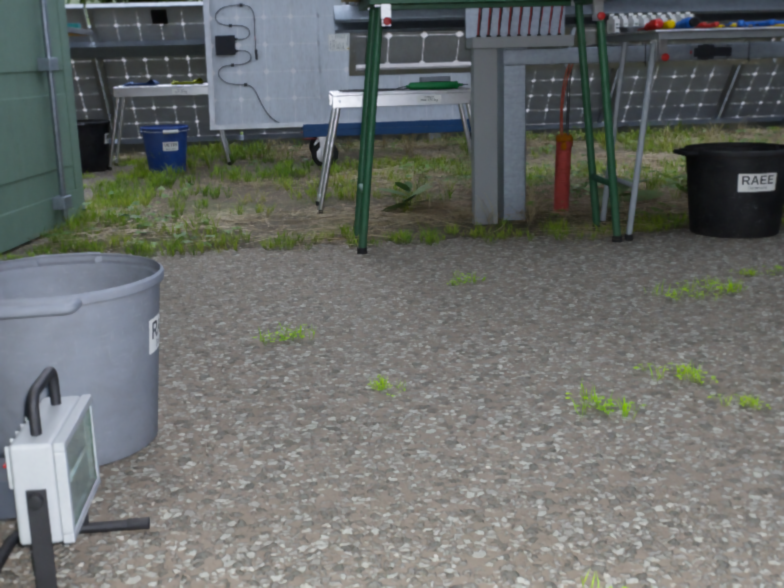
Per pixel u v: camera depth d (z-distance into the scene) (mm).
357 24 4284
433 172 5509
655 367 1998
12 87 3585
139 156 6563
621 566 1283
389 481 1558
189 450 1704
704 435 1707
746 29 3184
